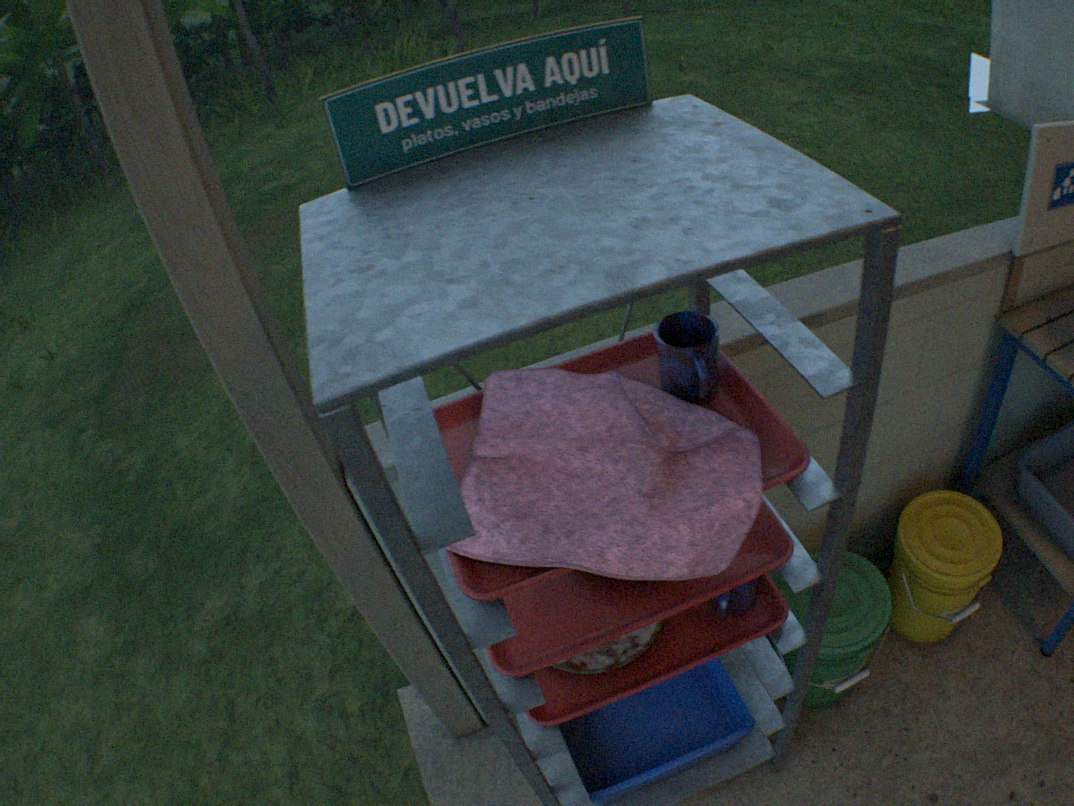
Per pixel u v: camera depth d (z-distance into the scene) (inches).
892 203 127.73
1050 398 69.25
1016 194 128.72
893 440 60.44
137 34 20.88
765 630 40.88
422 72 26.77
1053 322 52.67
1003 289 53.03
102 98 21.90
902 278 48.25
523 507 32.49
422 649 53.96
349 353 19.84
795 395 51.20
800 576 36.54
